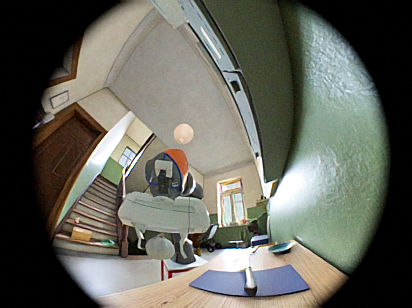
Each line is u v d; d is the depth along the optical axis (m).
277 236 0.802
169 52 0.985
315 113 0.097
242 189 3.681
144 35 0.538
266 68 0.108
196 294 0.073
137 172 3.102
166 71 1.322
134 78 1.228
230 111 2.243
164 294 0.058
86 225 0.530
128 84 1.286
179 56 1.099
